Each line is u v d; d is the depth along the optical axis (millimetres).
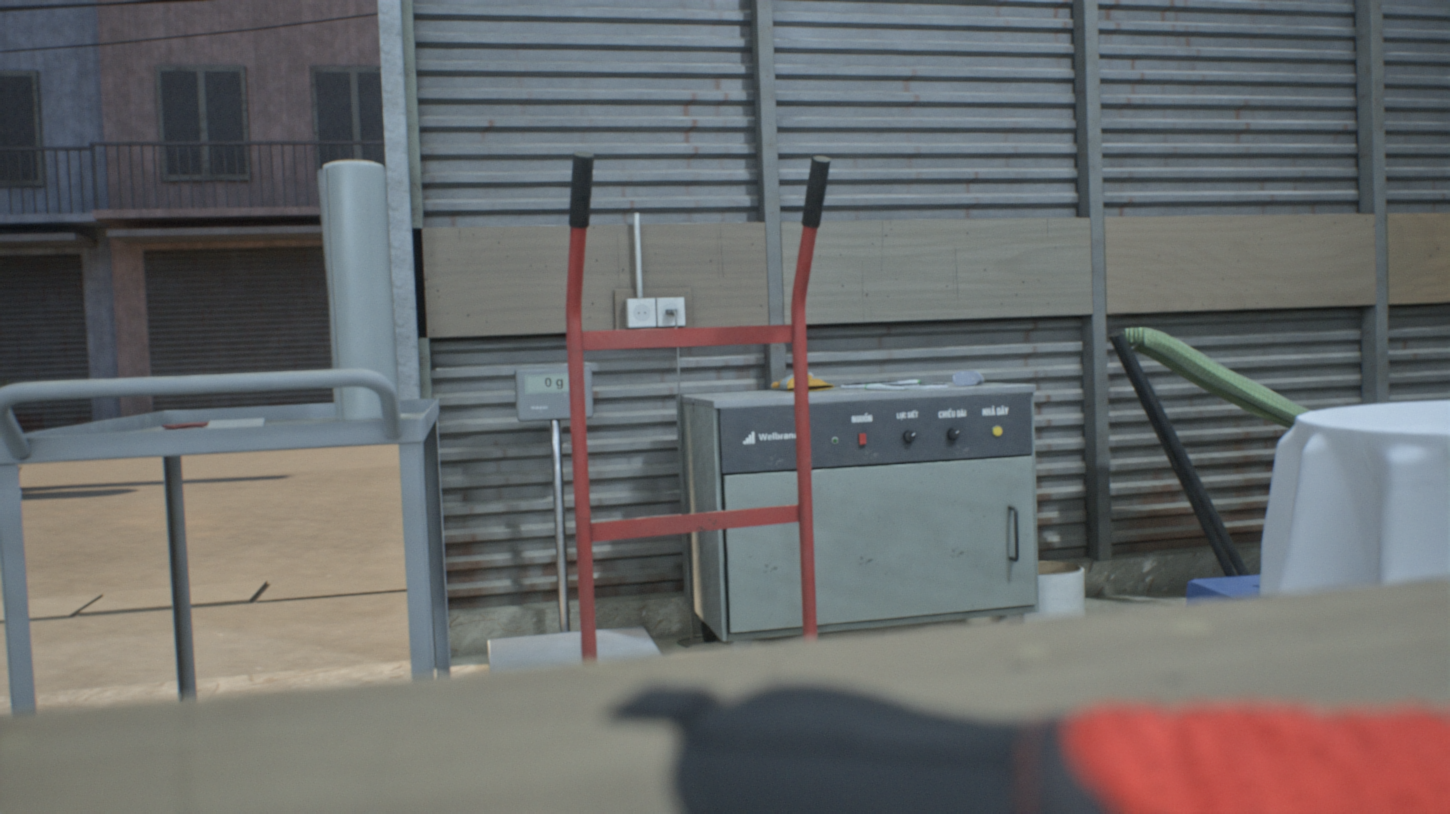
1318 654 343
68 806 261
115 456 1555
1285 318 4193
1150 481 4119
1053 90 3985
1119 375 4072
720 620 3096
